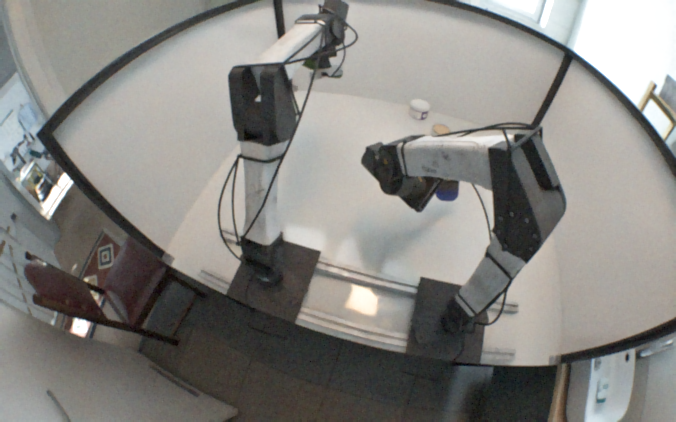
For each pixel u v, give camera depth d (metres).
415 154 0.340
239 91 0.301
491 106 0.904
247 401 0.970
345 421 0.937
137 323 0.788
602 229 0.412
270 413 0.943
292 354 1.148
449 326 0.454
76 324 0.980
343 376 1.086
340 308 0.557
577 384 0.339
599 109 0.420
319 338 1.205
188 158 0.653
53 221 1.487
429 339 0.468
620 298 0.284
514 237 0.212
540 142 0.204
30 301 0.838
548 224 0.185
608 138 0.393
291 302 0.528
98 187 0.351
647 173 0.240
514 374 0.673
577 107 0.543
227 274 0.597
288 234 0.670
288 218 0.700
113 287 0.800
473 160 0.246
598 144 0.445
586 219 0.493
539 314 0.513
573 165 0.585
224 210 0.716
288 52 0.308
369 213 0.712
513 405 0.570
